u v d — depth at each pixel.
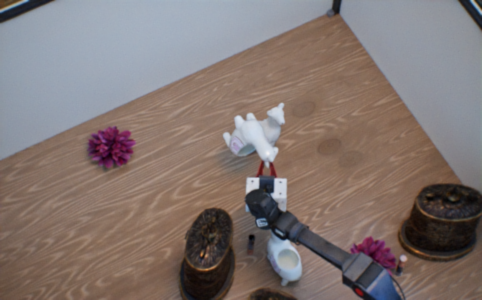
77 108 3.870
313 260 3.757
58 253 3.730
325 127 3.982
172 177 3.871
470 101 3.637
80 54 3.652
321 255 3.346
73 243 3.748
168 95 4.013
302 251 3.770
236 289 3.701
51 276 3.694
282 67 4.084
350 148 3.949
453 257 3.757
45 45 3.529
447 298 3.716
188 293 3.646
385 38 3.966
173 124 3.962
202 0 3.757
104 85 3.847
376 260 3.722
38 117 3.797
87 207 3.808
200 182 3.867
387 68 4.044
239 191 3.858
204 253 3.473
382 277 3.284
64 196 3.823
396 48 3.925
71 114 3.879
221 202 3.837
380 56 4.054
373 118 4.006
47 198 3.817
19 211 3.791
